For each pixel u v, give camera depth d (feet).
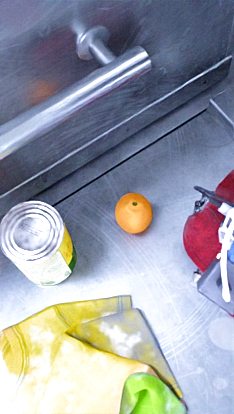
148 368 1.750
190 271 1.961
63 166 2.072
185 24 1.793
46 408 1.703
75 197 2.130
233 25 2.001
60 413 1.698
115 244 2.029
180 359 1.828
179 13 1.719
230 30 2.016
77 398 1.731
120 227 2.058
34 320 1.914
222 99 2.164
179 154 2.179
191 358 1.827
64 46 1.506
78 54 1.560
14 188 1.991
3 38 1.329
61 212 2.105
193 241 1.882
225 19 1.926
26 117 1.415
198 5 1.747
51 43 1.463
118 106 1.970
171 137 2.217
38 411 1.723
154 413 1.713
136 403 1.704
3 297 1.972
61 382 1.733
